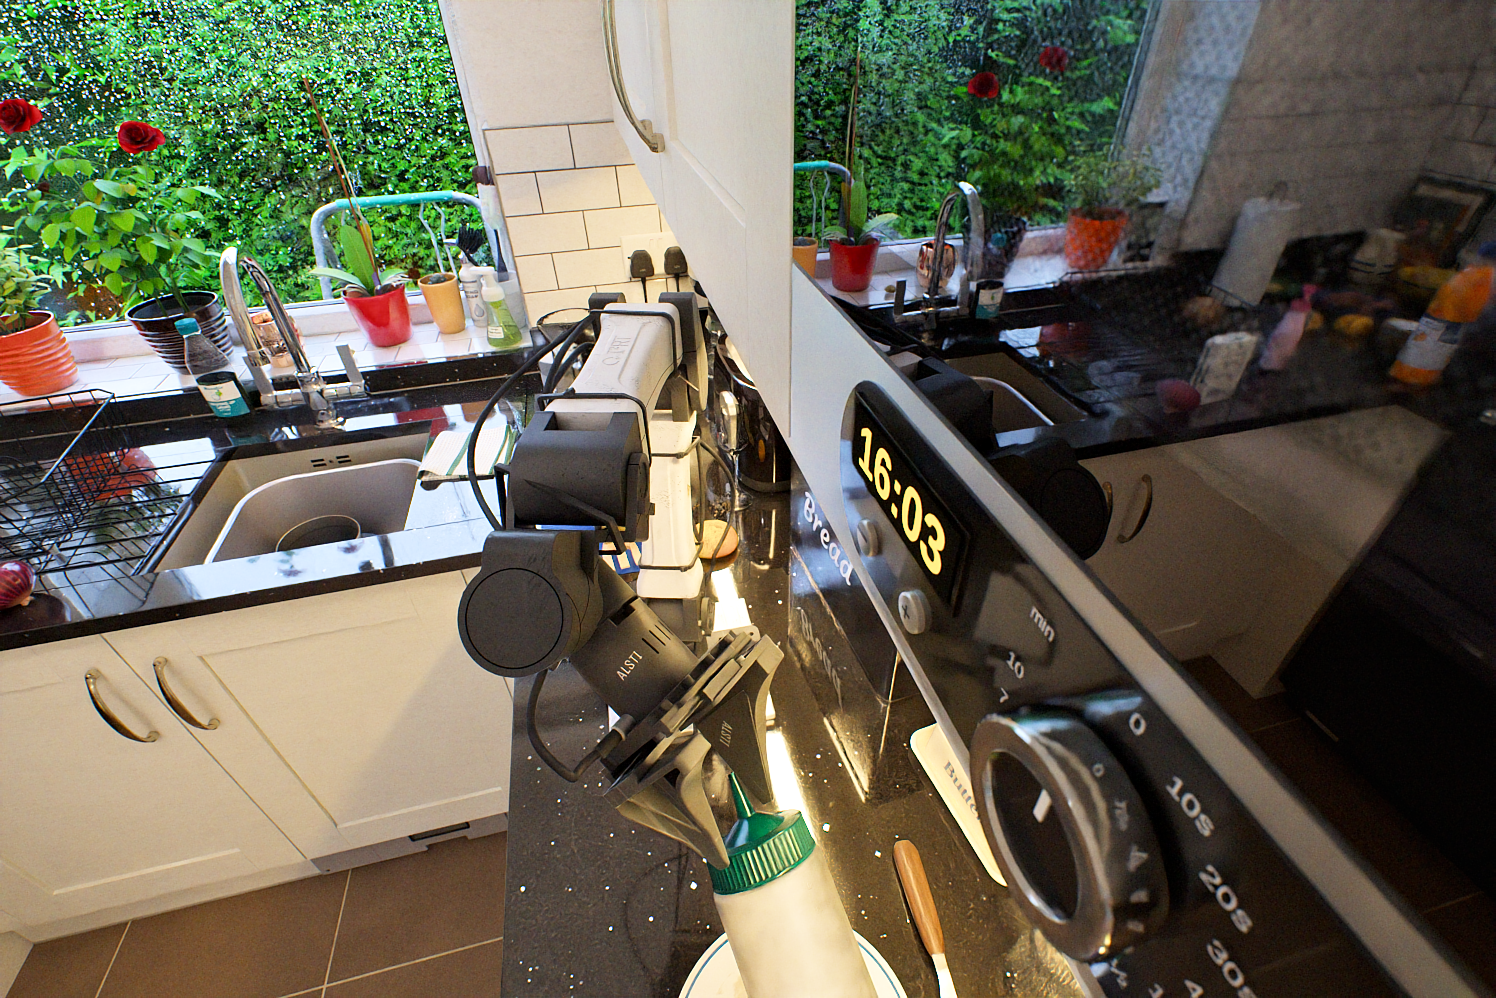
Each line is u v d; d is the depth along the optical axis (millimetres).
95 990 1352
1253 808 107
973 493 176
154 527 1090
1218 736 111
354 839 1401
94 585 984
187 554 1137
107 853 1255
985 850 645
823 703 792
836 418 277
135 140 1193
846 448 267
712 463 1200
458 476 1181
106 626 941
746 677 405
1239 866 110
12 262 1278
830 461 295
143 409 1351
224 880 1454
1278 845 103
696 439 687
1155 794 126
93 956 1401
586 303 1455
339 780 1294
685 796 361
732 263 428
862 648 818
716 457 737
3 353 1274
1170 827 124
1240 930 112
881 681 780
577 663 390
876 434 228
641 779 373
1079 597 141
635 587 954
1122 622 129
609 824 682
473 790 1414
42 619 931
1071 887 134
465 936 1416
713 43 410
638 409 437
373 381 1431
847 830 672
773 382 373
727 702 425
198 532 1176
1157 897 123
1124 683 130
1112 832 123
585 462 390
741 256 399
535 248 1365
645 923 609
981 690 189
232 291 1015
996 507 167
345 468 1318
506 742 1338
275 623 1038
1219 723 110
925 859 648
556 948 594
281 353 1400
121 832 1232
